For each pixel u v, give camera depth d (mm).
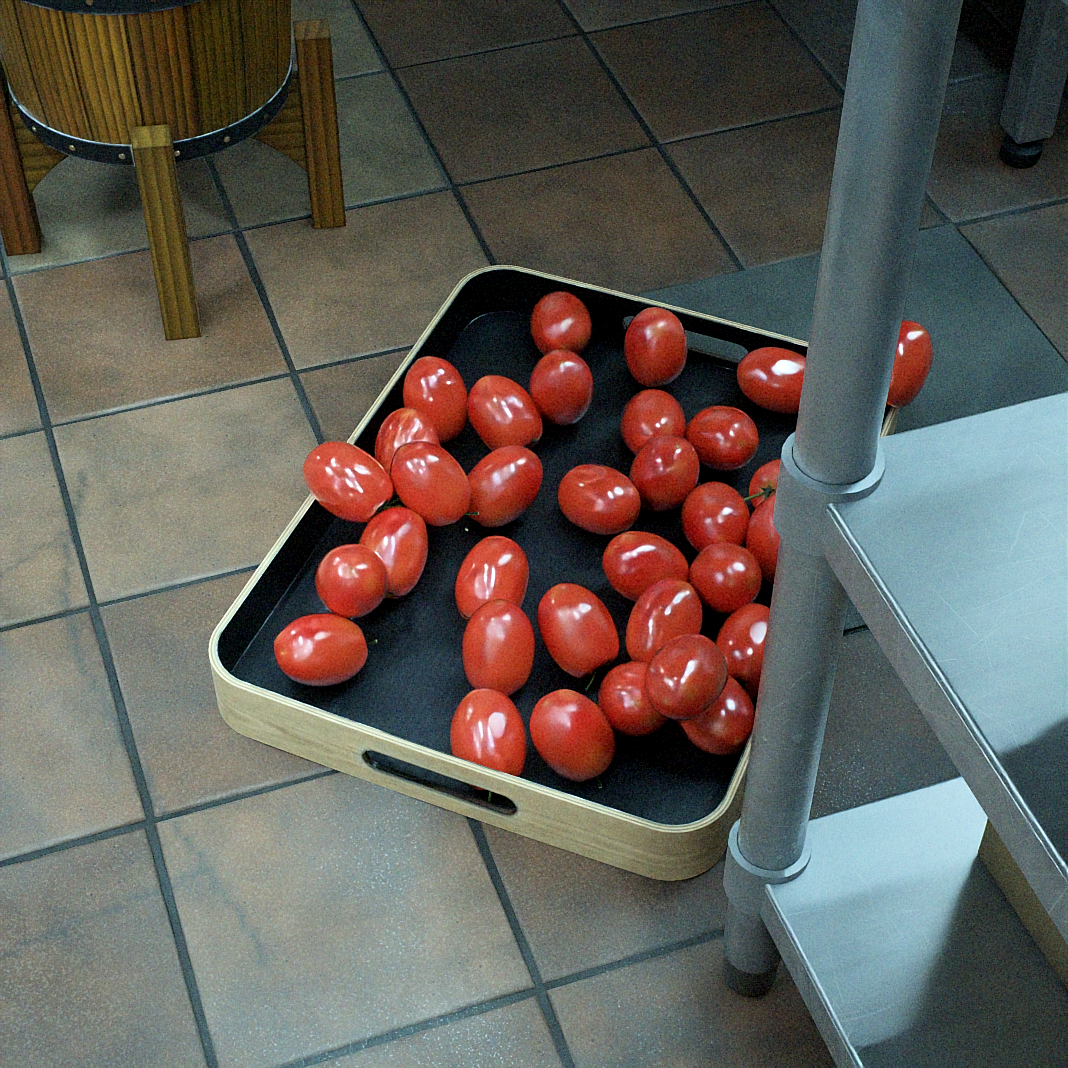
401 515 1408
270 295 1688
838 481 875
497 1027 1194
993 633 824
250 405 1589
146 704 1370
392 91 1906
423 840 1290
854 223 774
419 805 1310
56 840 1290
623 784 1311
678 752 1330
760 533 1398
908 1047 1031
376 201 1786
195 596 1441
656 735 1340
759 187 1798
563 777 1297
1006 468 894
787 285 1698
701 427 1485
